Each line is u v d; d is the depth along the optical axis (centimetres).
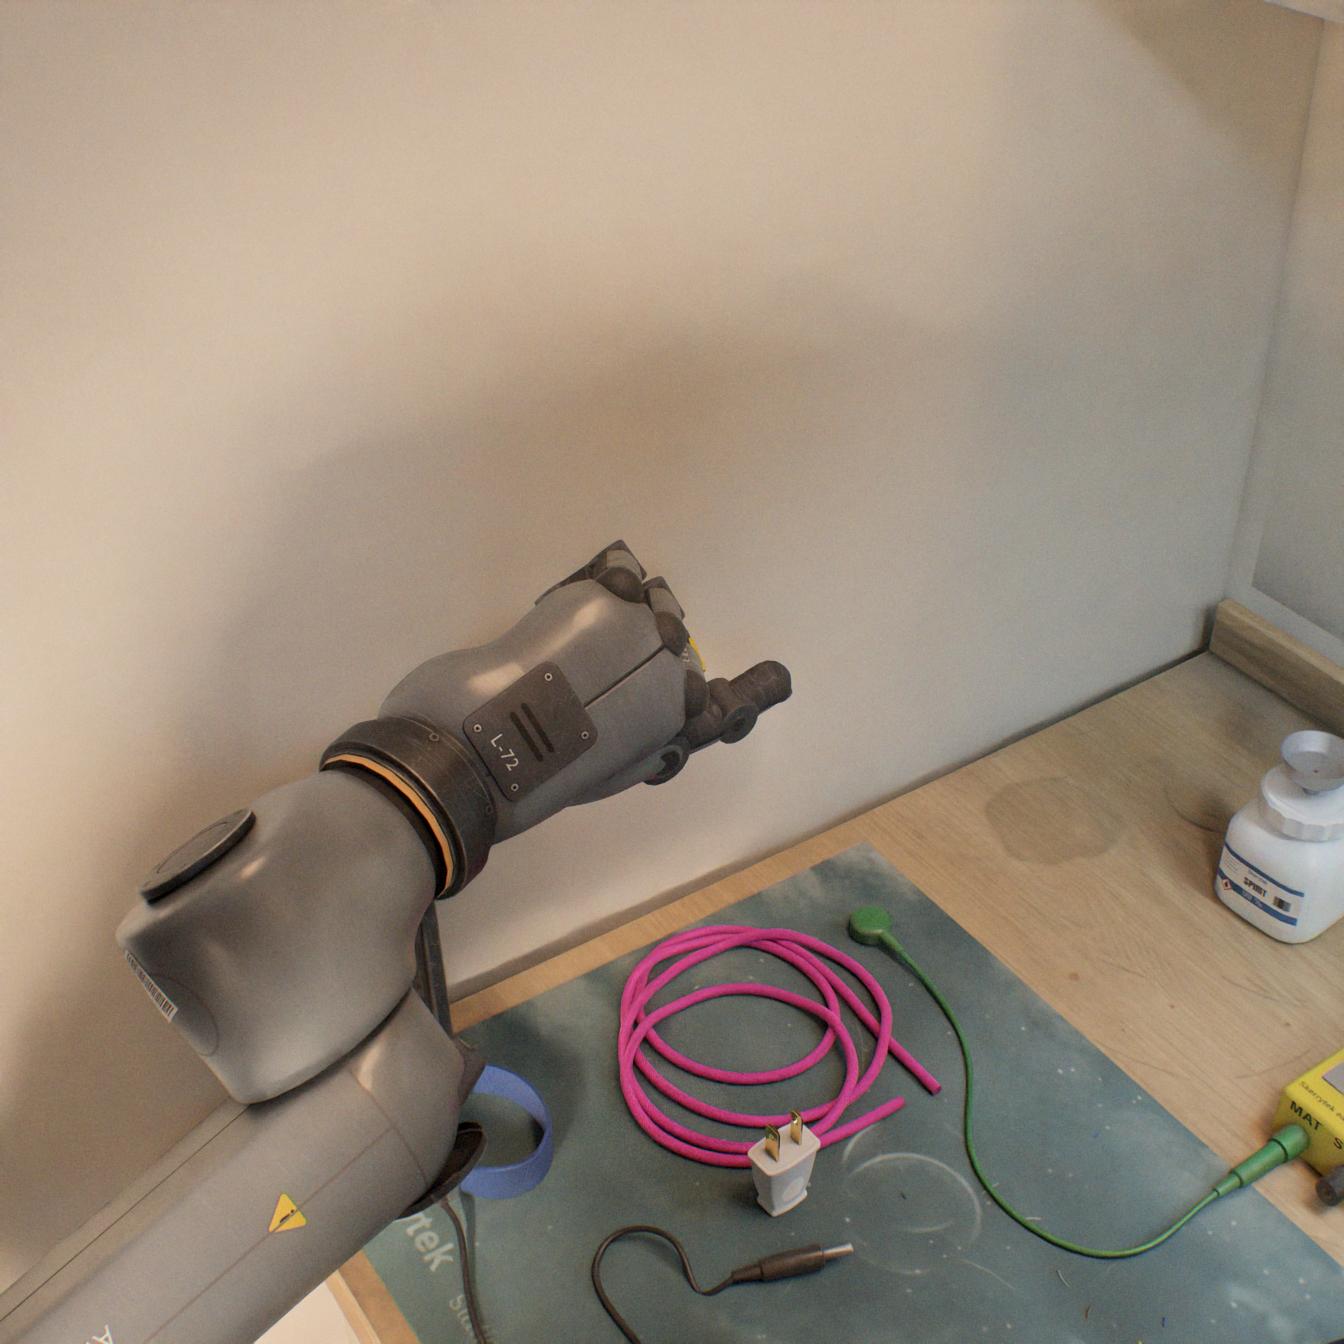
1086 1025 80.5
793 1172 70.5
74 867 68.9
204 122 57.2
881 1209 72.1
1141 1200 72.0
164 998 51.6
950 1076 77.9
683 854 89.7
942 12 72.4
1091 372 89.3
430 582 72.2
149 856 70.8
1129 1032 80.1
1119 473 94.8
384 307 64.6
